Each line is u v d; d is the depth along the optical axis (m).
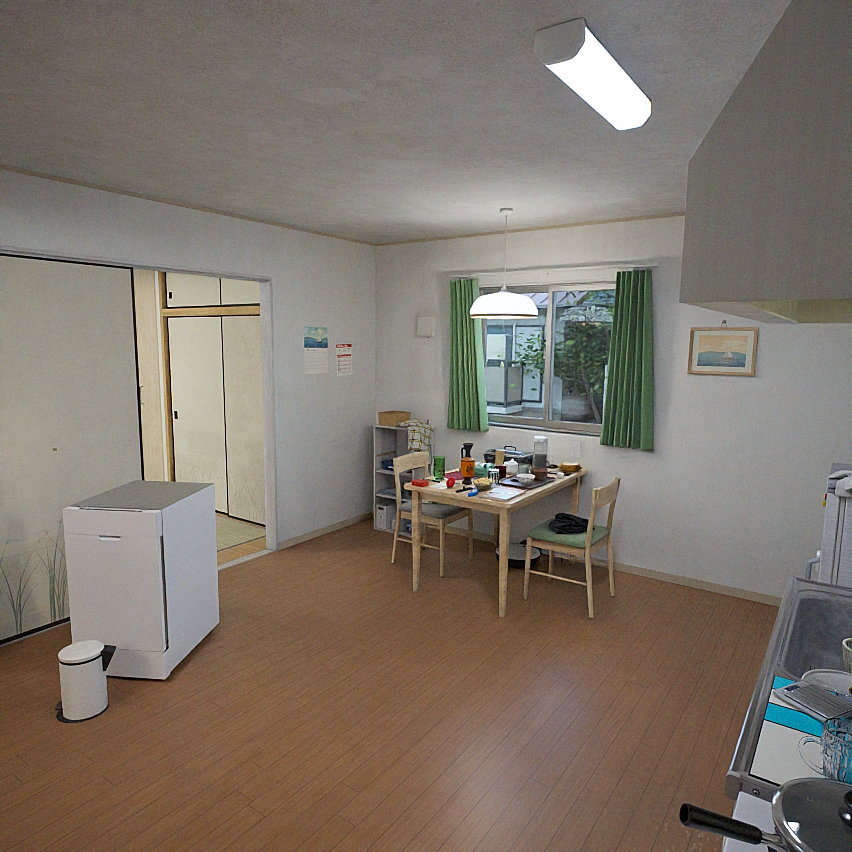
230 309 5.113
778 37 0.465
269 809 2.083
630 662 3.071
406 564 4.377
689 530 4.008
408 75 1.902
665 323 3.955
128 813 2.057
